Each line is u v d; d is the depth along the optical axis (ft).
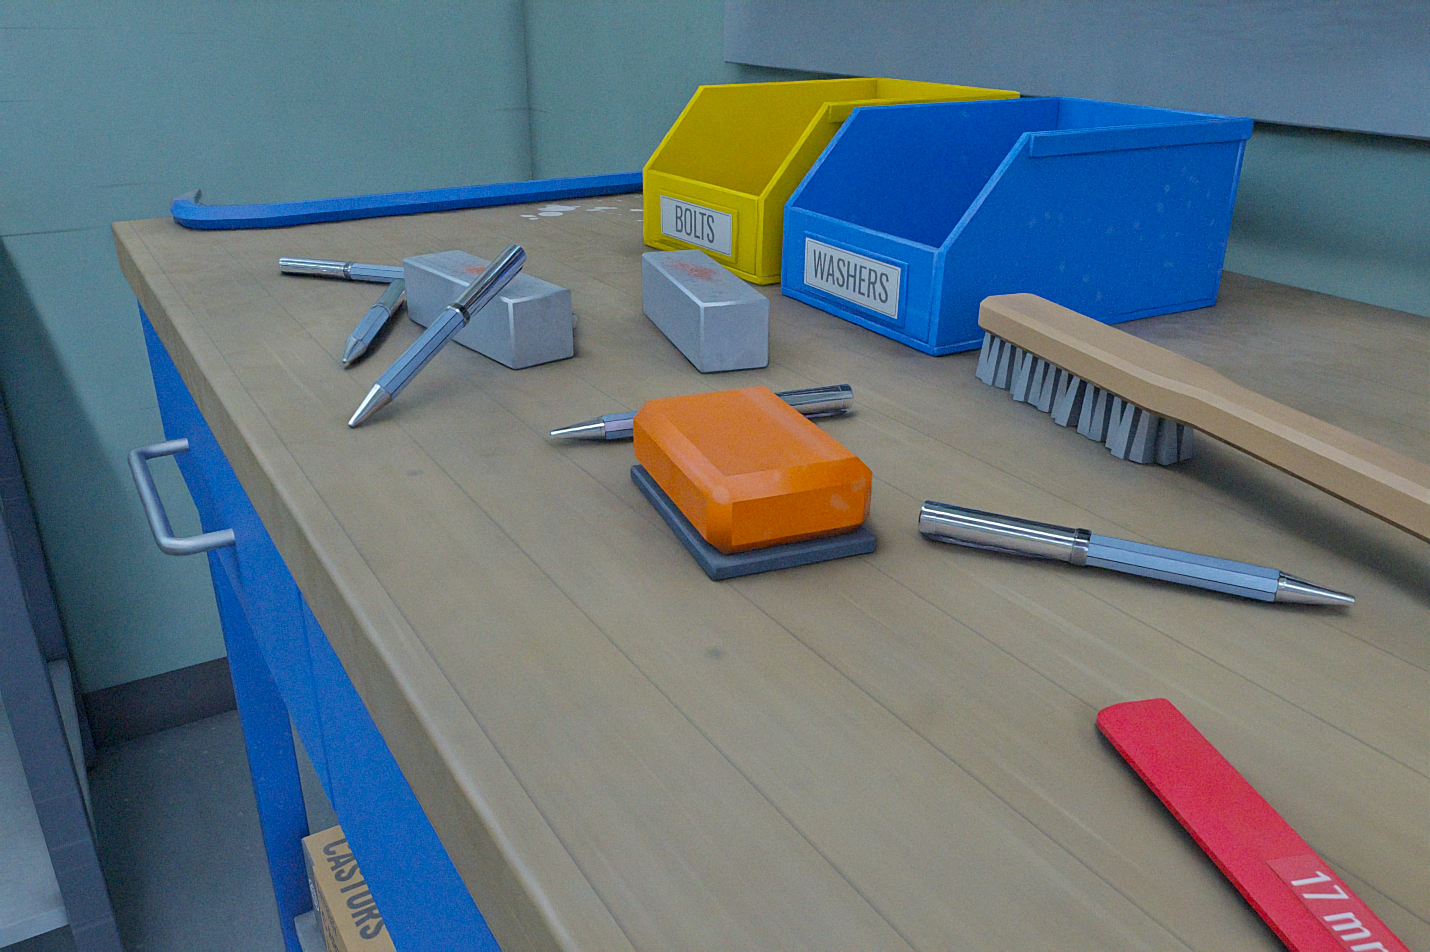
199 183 5.026
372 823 1.386
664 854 0.828
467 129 5.564
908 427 1.630
